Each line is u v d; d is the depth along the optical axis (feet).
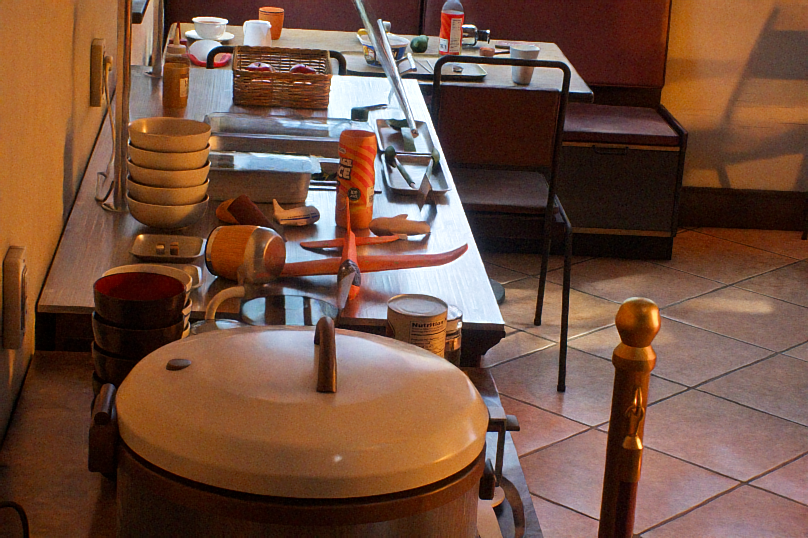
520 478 8.110
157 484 6.069
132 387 6.304
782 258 21.133
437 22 21.024
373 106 13.926
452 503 6.213
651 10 21.164
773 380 17.298
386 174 11.907
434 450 6.071
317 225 10.896
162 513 6.099
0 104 7.646
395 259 9.911
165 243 10.311
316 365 6.417
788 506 14.602
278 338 6.676
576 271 20.137
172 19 20.811
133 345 7.429
